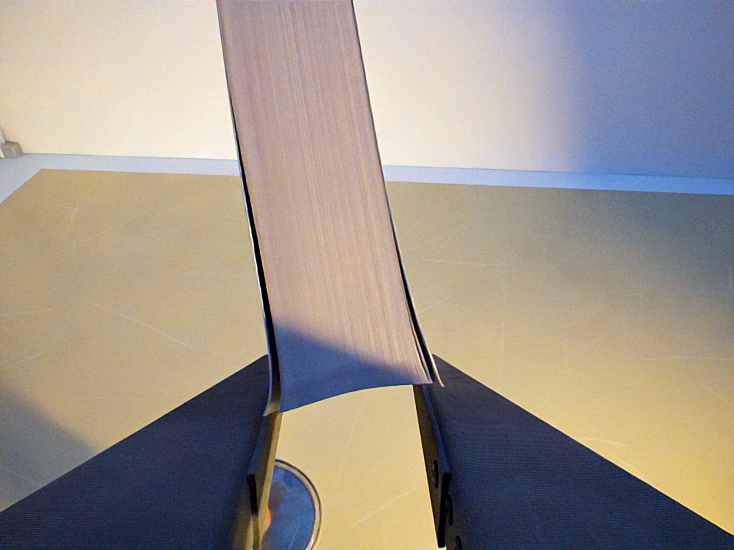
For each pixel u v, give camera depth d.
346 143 0.097
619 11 0.668
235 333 0.525
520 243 0.650
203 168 0.797
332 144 0.097
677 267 0.615
